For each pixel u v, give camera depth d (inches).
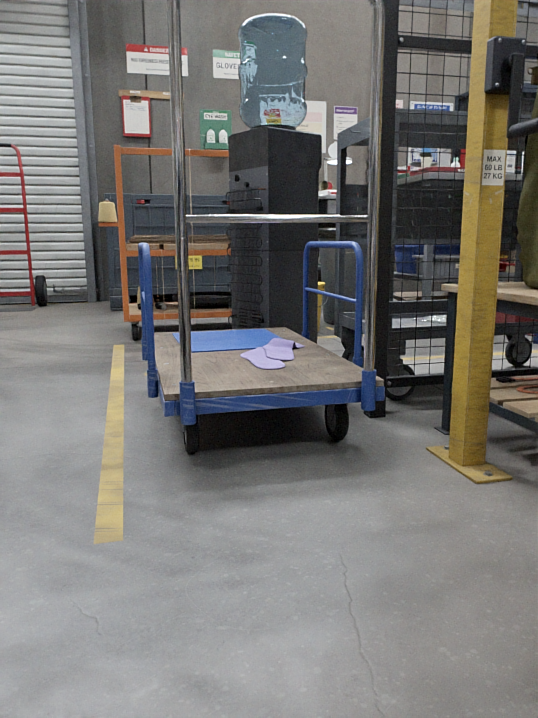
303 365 61.24
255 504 46.00
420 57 213.71
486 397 51.76
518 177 133.02
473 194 48.59
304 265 78.61
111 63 190.29
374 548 39.33
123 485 49.76
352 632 30.93
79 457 56.28
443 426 63.32
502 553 38.59
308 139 89.94
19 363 100.05
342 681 27.50
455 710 25.77
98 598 34.03
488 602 33.40
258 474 51.89
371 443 59.58
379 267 64.65
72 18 181.96
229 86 200.16
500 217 48.71
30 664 28.75
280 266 90.49
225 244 121.90
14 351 111.06
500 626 31.33
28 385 84.66
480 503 45.90
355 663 28.67
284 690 26.98
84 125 188.55
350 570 36.73
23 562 37.91
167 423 66.58
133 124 194.34
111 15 187.63
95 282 199.59
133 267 173.11
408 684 27.29
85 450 58.16
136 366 97.00
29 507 45.75
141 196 170.06
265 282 90.31
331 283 140.54
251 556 38.44
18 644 30.19
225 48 197.53
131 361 101.10
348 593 34.34
